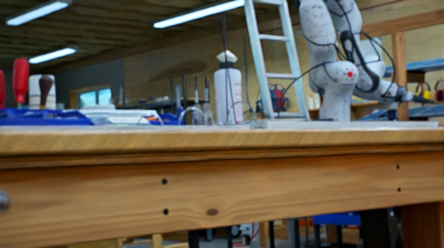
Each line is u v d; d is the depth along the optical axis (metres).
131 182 0.921
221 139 0.980
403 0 7.136
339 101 2.740
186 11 8.226
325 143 1.111
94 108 1.754
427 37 6.983
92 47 10.637
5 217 0.813
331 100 2.743
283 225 7.624
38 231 0.836
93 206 0.884
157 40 10.098
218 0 7.794
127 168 0.918
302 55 8.167
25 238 0.826
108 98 10.742
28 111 1.581
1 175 0.813
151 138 0.908
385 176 1.245
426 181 1.319
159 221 0.944
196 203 0.984
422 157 1.316
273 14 8.444
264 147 1.033
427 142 1.282
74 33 9.344
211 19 9.041
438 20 4.567
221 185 1.014
